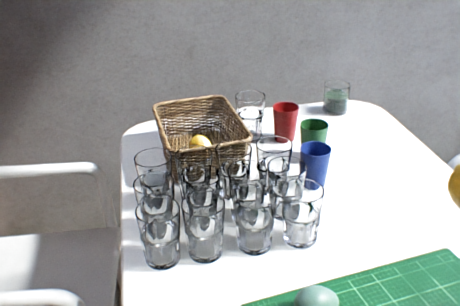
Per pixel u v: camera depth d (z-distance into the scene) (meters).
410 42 2.037
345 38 1.973
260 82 1.996
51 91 1.850
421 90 2.164
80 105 1.898
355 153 1.320
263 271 0.942
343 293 0.884
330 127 1.456
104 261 1.398
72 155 1.996
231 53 1.912
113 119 1.953
